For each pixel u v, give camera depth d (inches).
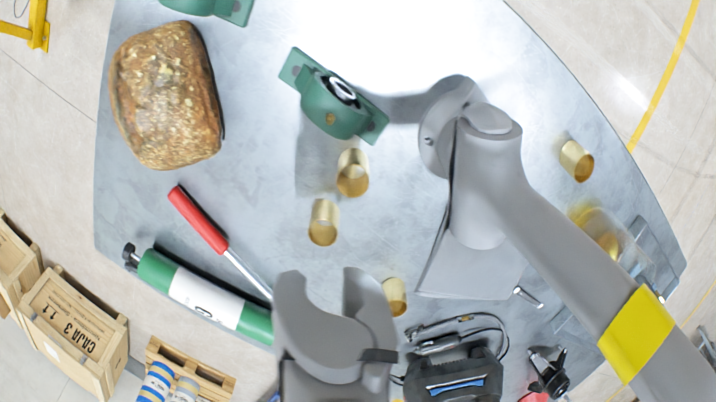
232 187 17.45
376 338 6.58
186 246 19.83
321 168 16.43
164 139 12.92
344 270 9.98
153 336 85.55
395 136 15.33
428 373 20.58
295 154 16.24
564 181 15.30
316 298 20.52
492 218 9.79
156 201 18.53
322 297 20.43
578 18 38.68
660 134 43.35
